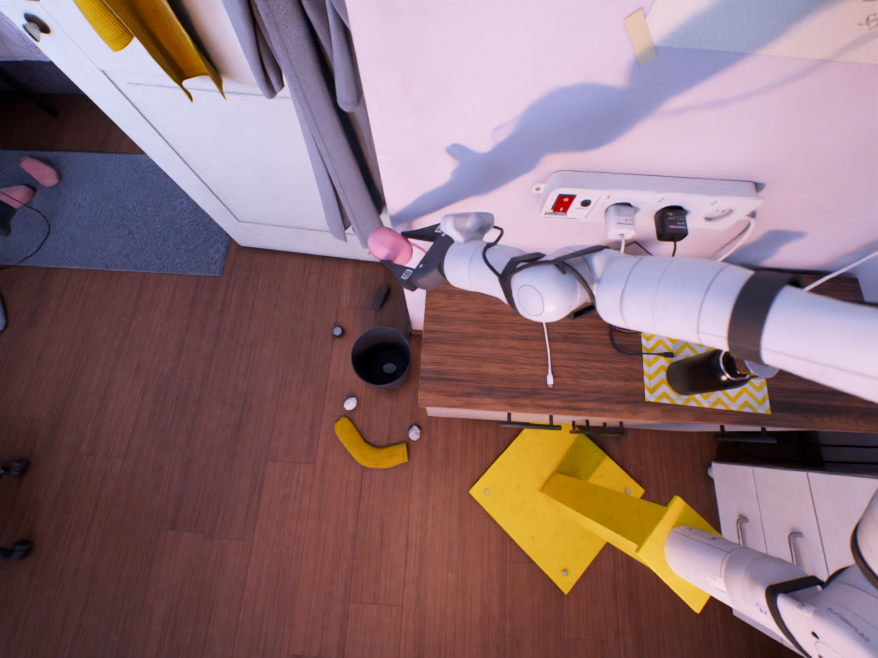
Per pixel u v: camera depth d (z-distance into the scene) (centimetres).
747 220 64.4
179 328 153.1
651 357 73.3
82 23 71.9
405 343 128.7
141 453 138.0
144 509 132.2
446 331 74.9
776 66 38.2
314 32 61.9
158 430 140.6
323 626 121.6
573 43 37.5
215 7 66.0
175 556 127.7
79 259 162.0
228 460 137.4
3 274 160.5
